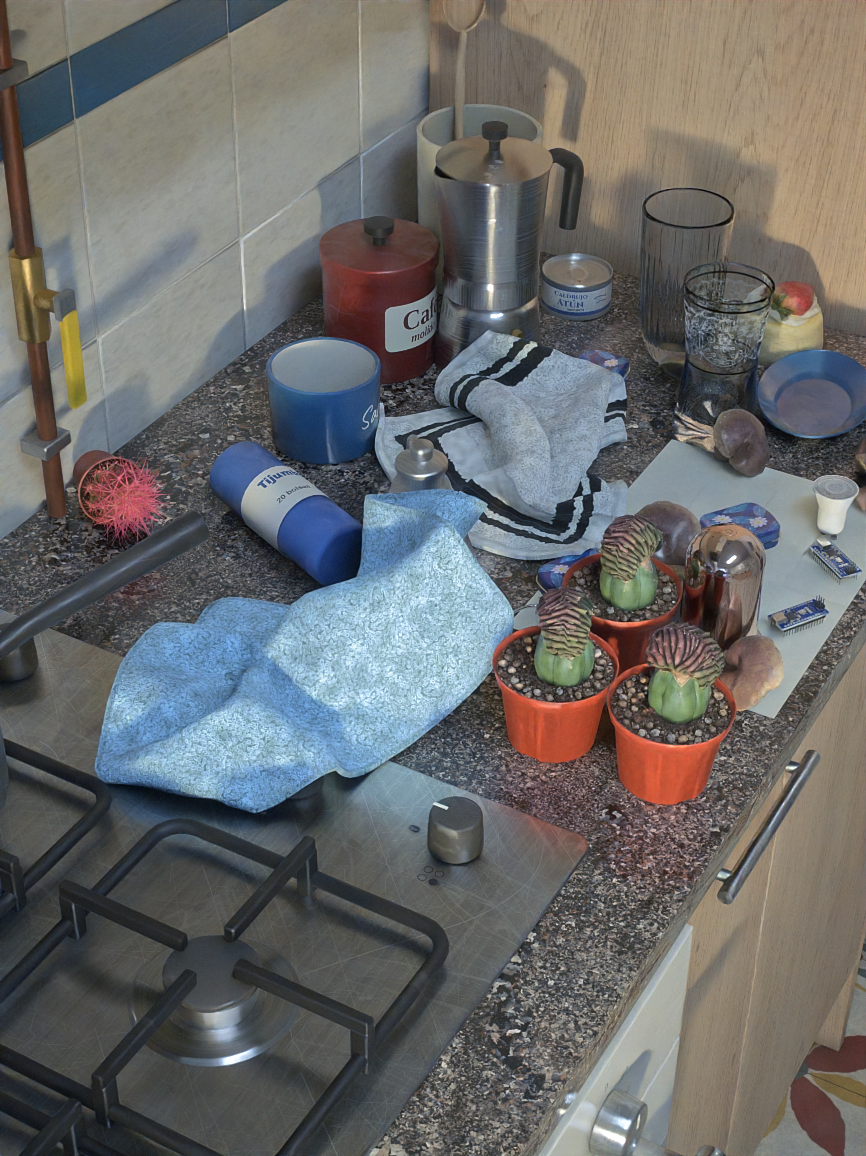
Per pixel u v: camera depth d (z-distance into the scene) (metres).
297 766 1.276
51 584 1.494
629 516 1.362
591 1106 1.175
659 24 1.776
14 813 1.282
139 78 1.530
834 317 1.842
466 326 1.700
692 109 1.804
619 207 1.898
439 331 1.737
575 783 1.319
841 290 1.824
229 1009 1.124
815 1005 2.047
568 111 1.871
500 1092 1.110
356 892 1.205
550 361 1.691
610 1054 1.182
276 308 1.820
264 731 1.283
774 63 1.740
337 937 1.197
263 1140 1.075
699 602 1.381
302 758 1.278
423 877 1.239
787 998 1.889
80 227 1.522
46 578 1.500
